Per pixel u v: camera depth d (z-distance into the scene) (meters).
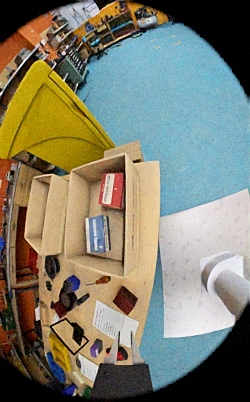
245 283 0.093
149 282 0.334
